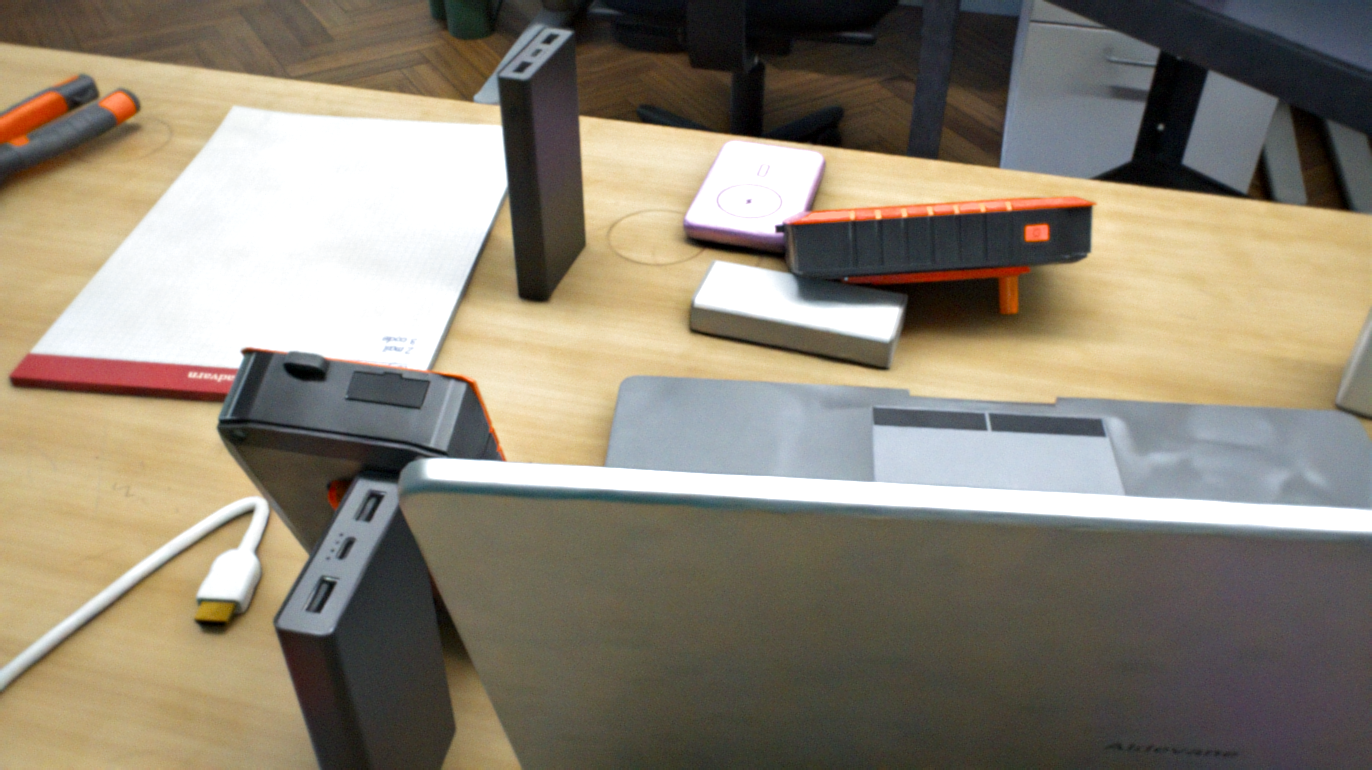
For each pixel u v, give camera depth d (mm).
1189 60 1209
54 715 480
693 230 734
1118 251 740
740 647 281
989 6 2863
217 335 659
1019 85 2123
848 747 339
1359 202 2154
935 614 257
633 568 249
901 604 254
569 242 711
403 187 780
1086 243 643
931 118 1530
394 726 404
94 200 778
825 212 648
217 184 781
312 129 838
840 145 2377
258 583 533
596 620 274
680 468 566
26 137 792
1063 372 650
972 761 342
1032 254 642
